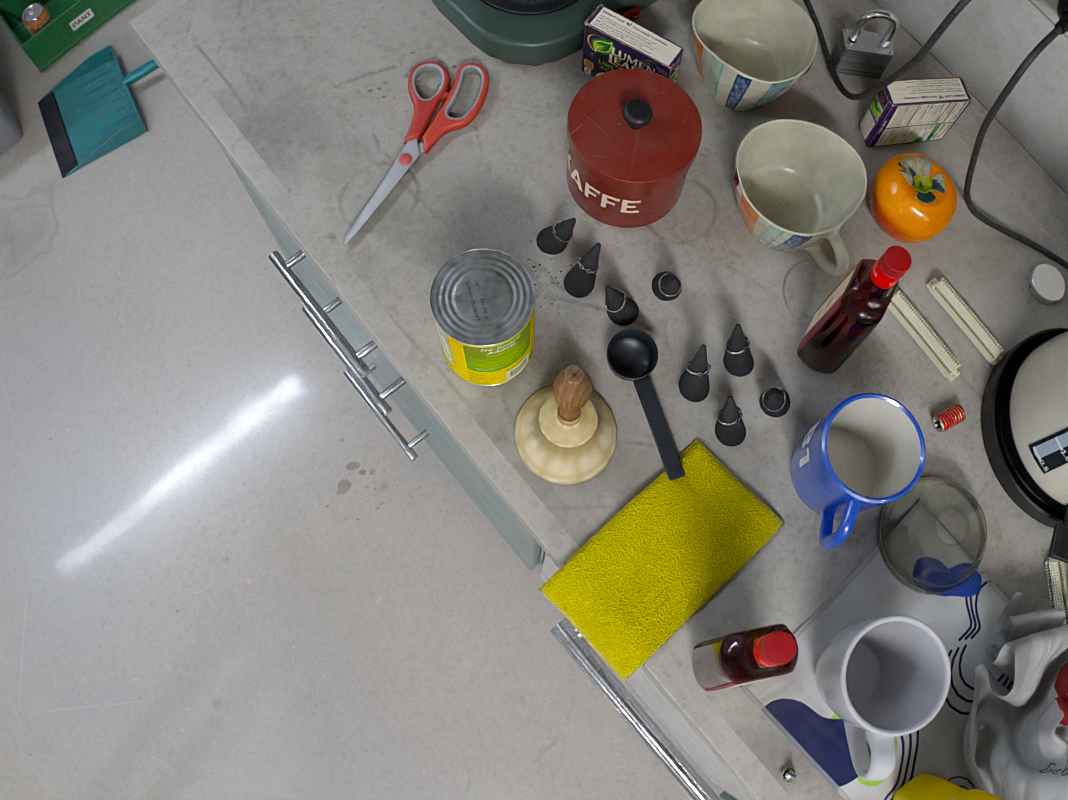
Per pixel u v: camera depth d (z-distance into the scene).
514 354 0.683
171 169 1.794
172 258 1.739
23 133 1.823
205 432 1.646
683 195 0.786
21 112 1.838
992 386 0.724
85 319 1.704
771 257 0.771
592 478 0.719
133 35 1.890
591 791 1.485
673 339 0.750
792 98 0.816
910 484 0.623
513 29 0.786
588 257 0.725
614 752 1.503
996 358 0.743
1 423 1.645
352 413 1.658
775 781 0.656
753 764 0.660
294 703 1.519
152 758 1.485
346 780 1.485
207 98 0.811
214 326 1.701
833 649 0.613
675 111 0.708
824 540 0.657
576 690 1.531
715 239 0.775
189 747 1.493
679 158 0.697
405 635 1.554
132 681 1.521
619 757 1.501
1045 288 0.758
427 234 0.773
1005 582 0.697
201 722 1.505
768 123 0.728
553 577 0.693
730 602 0.693
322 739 1.503
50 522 1.595
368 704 1.521
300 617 1.559
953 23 0.780
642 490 0.717
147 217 1.764
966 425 0.733
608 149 0.698
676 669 0.680
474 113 0.795
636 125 0.687
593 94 0.712
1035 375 0.674
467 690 1.530
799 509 0.713
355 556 1.589
